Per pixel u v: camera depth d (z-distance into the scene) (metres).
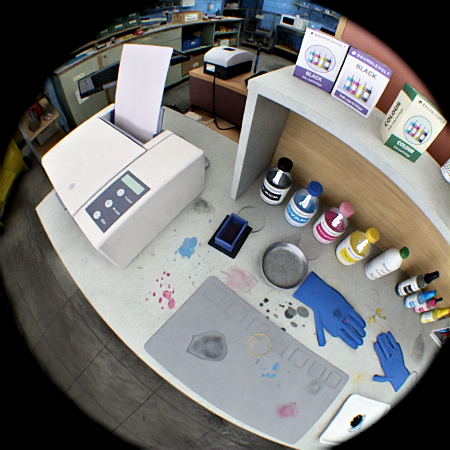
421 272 0.463
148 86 0.383
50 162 0.389
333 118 0.243
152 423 0.799
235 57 0.585
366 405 0.332
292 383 0.371
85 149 0.413
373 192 0.446
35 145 1.480
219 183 0.578
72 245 0.453
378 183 0.418
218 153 0.628
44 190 1.386
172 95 2.080
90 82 0.990
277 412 0.336
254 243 0.513
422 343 0.413
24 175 1.435
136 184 0.379
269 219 0.546
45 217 0.473
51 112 1.180
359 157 0.411
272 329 0.426
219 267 0.479
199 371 0.371
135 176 0.387
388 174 0.231
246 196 0.569
